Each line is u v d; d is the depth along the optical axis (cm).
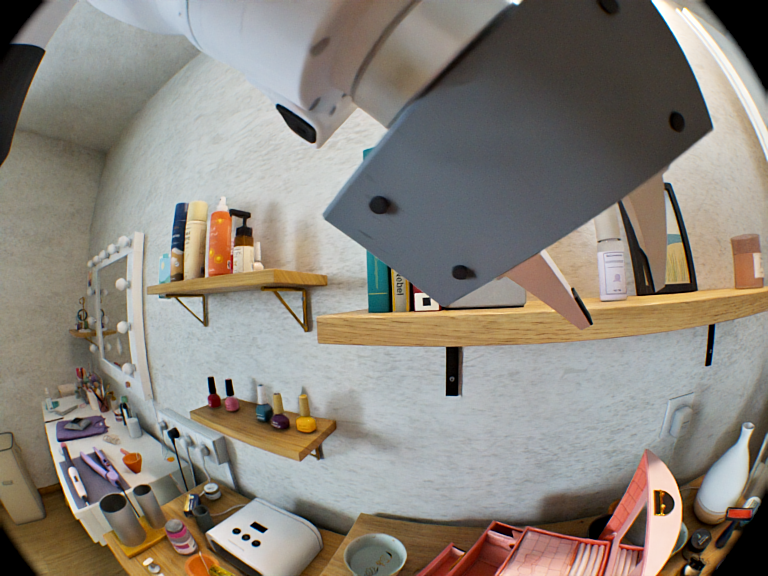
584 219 6.4
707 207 21.5
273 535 35.4
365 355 45.3
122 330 67.2
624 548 8.9
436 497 40.4
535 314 19.0
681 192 24.5
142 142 86.0
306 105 6.7
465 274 9.1
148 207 75.6
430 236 8.5
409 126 6.1
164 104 81.0
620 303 18.3
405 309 26.6
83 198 108.1
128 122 101.1
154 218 72.8
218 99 63.2
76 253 108.0
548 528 29.3
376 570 26.8
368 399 45.1
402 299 26.7
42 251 79.7
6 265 49.7
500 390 37.7
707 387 21.0
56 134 67.2
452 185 7.0
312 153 49.5
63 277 98.1
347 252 46.5
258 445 37.9
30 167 55.9
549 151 5.4
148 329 73.3
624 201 7.8
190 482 62.6
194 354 62.4
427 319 22.0
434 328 21.8
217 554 31.7
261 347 53.3
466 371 39.6
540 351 35.7
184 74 77.4
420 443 41.8
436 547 32.0
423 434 41.7
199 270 49.0
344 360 46.7
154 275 71.3
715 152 17.6
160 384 71.3
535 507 33.7
